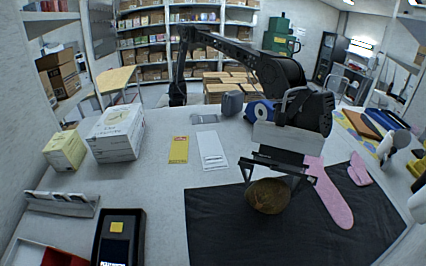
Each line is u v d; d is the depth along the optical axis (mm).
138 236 240
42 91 322
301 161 253
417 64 608
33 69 262
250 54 294
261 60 276
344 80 3380
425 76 536
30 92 253
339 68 3329
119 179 341
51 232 191
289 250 238
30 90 251
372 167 407
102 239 202
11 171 184
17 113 211
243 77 2237
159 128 516
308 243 245
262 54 269
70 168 326
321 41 3617
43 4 266
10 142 188
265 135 189
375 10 1813
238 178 373
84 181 318
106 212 261
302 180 247
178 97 878
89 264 168
